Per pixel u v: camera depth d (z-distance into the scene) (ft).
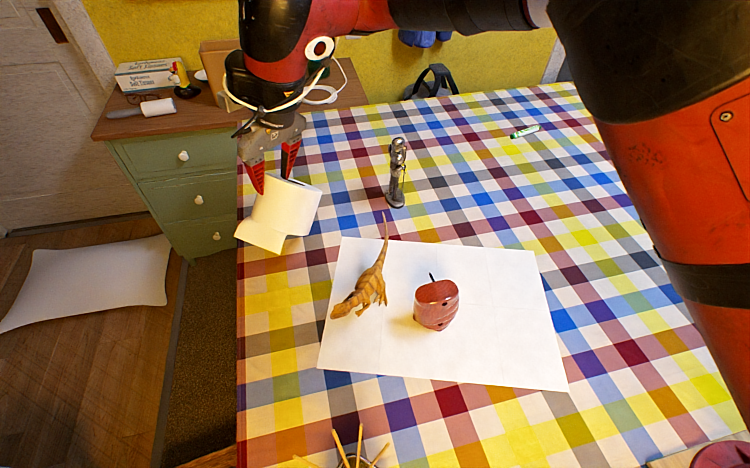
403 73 5.835
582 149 3.363
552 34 5.898
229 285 5.896
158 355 5.114
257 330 2.137
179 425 4.525
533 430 1.798
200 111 4.352
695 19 0.461
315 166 3.159
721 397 1.911
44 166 5.863
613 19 0.532
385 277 2.393
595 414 1.850
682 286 0.620
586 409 1.865
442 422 1.818
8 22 4.435
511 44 5.871
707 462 1.649
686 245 0.571
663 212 0.584
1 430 4.469
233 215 5.416
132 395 4.756
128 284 5.480
